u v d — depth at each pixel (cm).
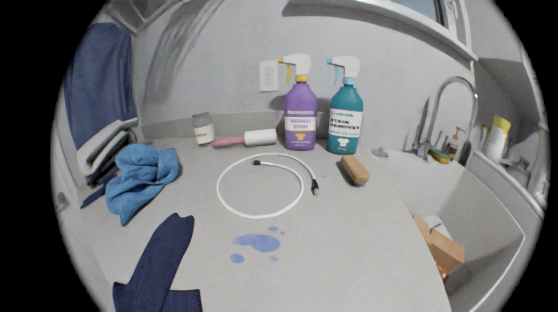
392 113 47.0
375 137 52.5
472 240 25.4
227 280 11.5
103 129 23.2
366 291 10.6
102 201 12.9
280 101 49.2
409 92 41.9
